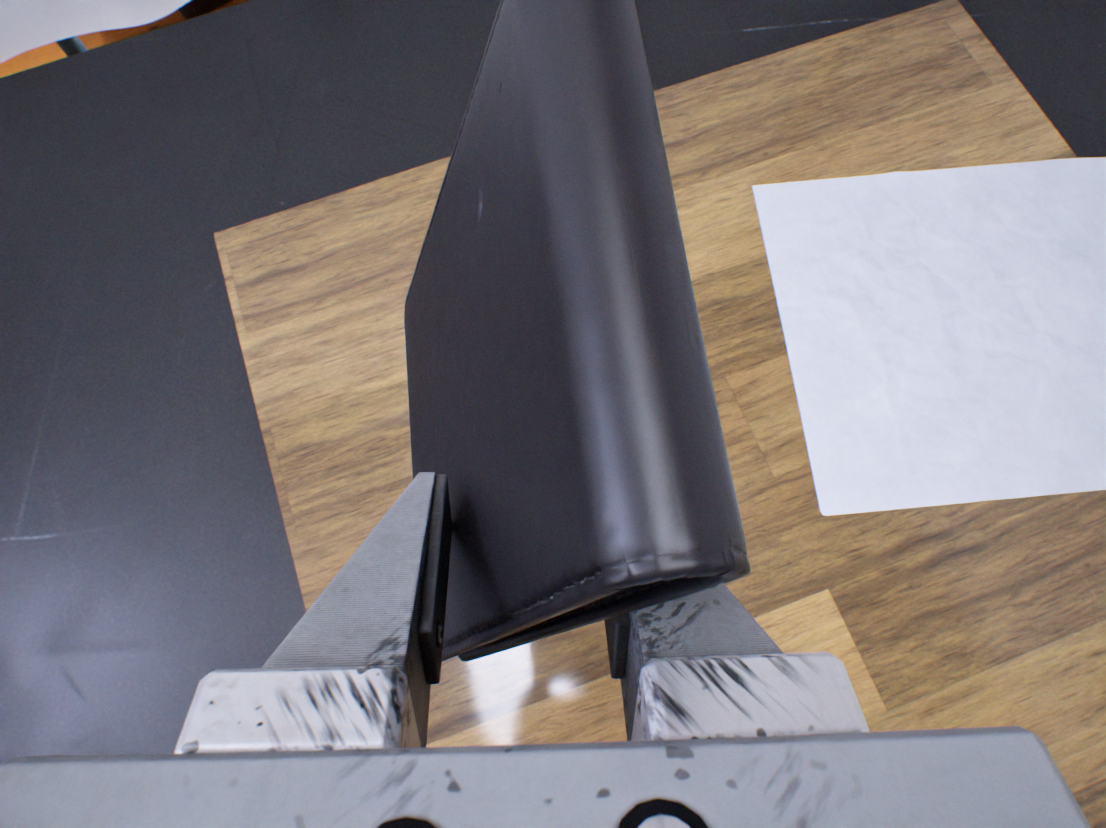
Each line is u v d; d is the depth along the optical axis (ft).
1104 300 1.465
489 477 0.371
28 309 1.571
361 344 1.500
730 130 1.642
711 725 0.268
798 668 0.286
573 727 1.245
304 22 1.814
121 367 1.515
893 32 1.720
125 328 1.545
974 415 1.394
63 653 1.326
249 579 1.359
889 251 1.522
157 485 1.427
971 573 1.303
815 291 1.498
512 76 0.343
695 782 0.211
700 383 0.259
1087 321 1.453
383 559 0.359
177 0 1.832
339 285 1.548
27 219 1.649
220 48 1.796
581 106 0.293
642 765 0.215
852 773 0.213
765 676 0.283
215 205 1.641
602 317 0.264
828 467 1.375
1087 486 1.344
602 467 0.251
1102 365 1.421
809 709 0.272
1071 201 1.545
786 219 1.558
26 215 1.653
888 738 0.221
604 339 0.262
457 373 0.440
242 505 1.407
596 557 0.250
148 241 1.616
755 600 1.302
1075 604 1.278
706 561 0.231
